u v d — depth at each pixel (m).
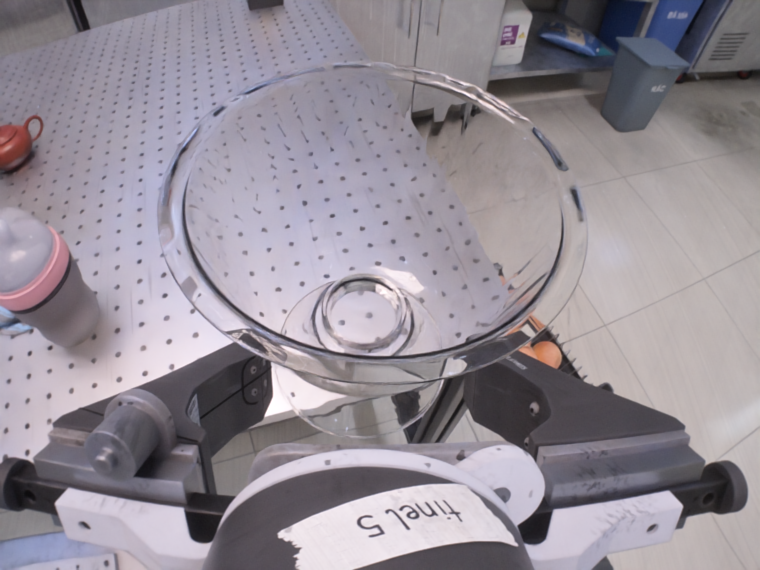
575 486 0.083
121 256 0.435
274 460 0.073
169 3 0.951
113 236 0.450
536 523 0.083
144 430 0.084
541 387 0.124
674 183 1.606
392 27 1.238
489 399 0.148
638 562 0.854
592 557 0.073
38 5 0.813
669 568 0.840
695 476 0.084
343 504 0.054
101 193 0.487
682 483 0.084
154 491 0.083
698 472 0.084
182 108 0.581
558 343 1.130
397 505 0.054
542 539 0.083
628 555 0.866
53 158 0.527
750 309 1.269
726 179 1.659
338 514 0.052
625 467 0.086
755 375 1.128
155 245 0.444
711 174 1.668
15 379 0.350
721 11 1.671
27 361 0.362
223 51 0.674
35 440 0.320
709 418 1.057
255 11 0.769
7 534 0.831
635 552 0.869
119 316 0.395
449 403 0.542
